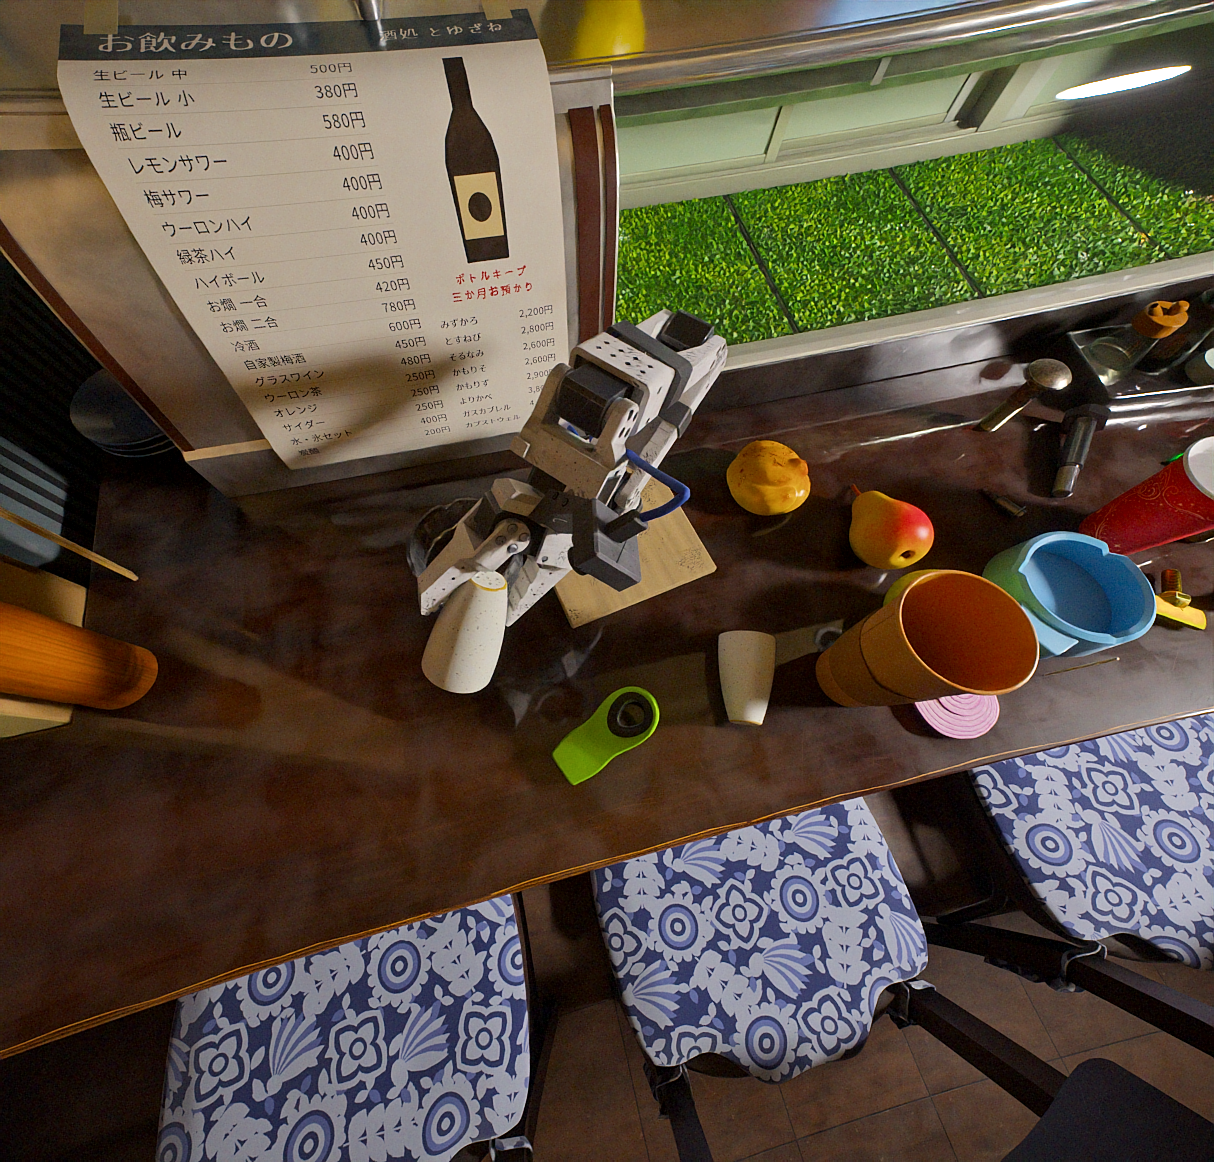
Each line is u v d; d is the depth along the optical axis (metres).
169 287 0.375
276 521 0.535
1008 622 0.366
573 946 1.203
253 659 0.480
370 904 0.409
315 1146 0.573
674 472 0.574
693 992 0.630
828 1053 0.621
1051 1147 0.467
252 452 0.493
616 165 0.387
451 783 0.444
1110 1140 0.452
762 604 0.516
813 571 0.532
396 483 0.558
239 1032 0.605
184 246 0.361
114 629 0.487
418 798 0.439
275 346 0.419
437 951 0.637
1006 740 0.473
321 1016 0.612
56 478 0.553
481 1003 0.619
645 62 0.367
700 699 0.478
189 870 0.415
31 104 0.322
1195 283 0.619
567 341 0.474
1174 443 0.605
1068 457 0.573
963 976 1.211
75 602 0.489
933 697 0.379
